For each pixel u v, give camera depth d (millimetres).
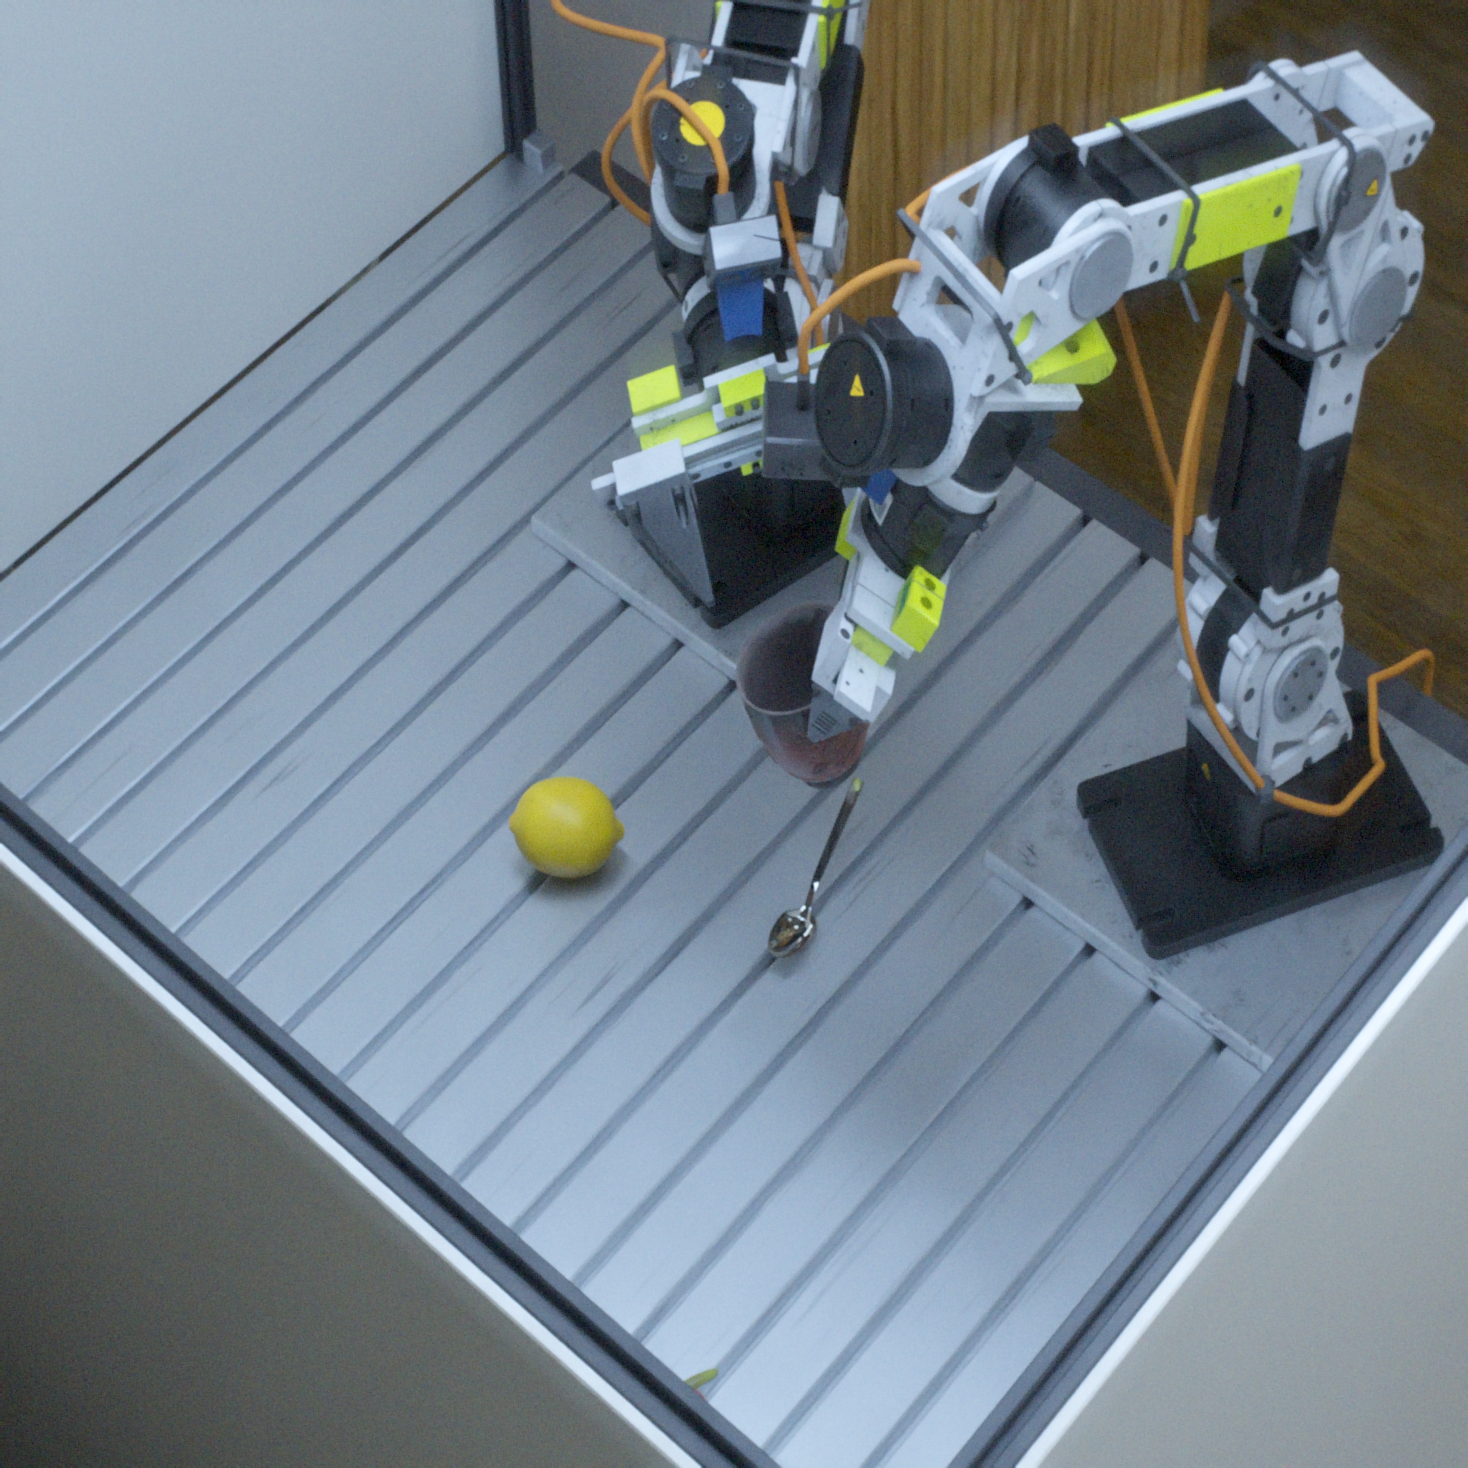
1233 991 2180
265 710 2368
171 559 2459
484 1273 1344
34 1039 1546
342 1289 1432
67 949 1470
